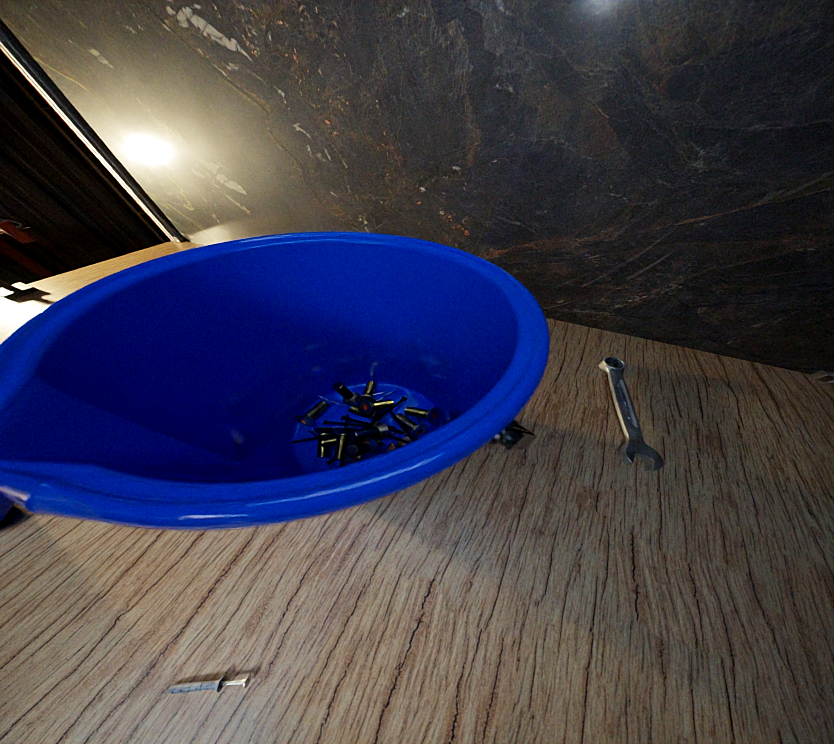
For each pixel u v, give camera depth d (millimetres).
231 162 520
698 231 349
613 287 453
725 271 375
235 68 384
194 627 227
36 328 123
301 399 356
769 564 265
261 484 77
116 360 149
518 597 245
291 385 326
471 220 445
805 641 227
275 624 230
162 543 269
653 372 452
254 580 250
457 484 315
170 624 229
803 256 332
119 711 196
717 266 373
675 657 220
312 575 253
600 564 263
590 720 197
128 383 151
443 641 224
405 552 267
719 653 222
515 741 190
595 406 399
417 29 291
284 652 218
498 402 97
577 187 356
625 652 221
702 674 213
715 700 204
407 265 217
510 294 154
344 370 371
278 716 196
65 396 114
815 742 191
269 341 266
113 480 77
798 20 214
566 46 265
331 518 288
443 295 220
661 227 359
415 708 199
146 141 553
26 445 97
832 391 428
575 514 294
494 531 282
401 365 358
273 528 280
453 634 227
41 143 1030
